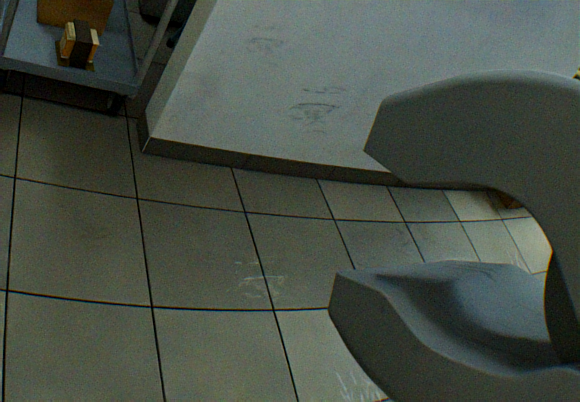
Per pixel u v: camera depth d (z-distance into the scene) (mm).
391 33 1465
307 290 1317
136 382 972
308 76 1516
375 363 98
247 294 1262
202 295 1226
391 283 116
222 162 1660
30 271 1148
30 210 1300
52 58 1616
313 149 1679
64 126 1606
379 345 100
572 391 56
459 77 107
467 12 1454
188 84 1494
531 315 95
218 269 1312
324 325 1218
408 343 90
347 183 1780
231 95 1527
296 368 1081
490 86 95
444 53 1526
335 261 1438
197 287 1244
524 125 82
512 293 108
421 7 1428
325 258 1440
